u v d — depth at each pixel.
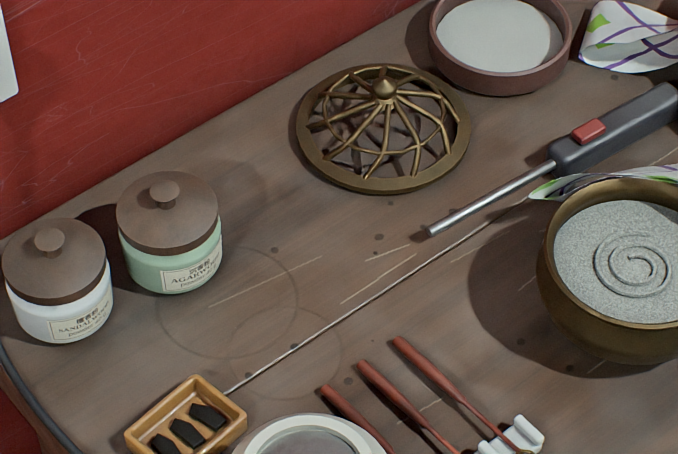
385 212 1.070
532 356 0.998
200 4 1.047
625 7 1.166
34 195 1.059
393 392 0.971
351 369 0.993
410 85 1.143
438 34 1.163
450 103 1.123
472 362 0.996
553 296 0.968
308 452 0.876
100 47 1.010
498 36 1.161
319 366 0.994
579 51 1.165
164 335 1.008
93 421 0.969
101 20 0.995
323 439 0.881
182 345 1.004
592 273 0.982
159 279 1.008
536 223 1.065
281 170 1.093
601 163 1.098
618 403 0.977
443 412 0.973
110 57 1.022
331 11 1.144
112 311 1.020
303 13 1.124
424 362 0.984
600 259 0.989
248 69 1.124
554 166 1.076
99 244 0.984
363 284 1.033
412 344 1.004
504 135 1.113
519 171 1.093
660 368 0.993
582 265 0.986
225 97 1.127
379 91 1.074
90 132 1.056
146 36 1.032
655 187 1.005
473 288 1.031
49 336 0.991
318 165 1.085
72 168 1.067
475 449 0.957
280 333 1.009
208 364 0.995
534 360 0.997
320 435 0.883
